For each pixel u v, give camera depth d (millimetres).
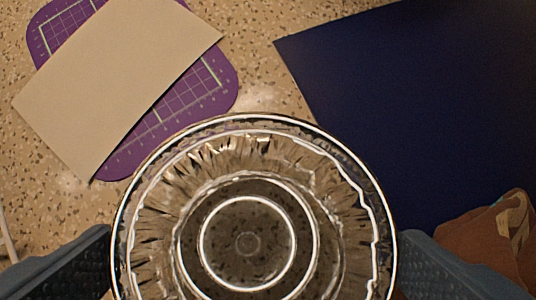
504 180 239
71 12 229
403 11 266
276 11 252
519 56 275
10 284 66
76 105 211
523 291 69
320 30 249
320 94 236
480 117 250
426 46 259
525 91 265
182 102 222
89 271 100
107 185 206
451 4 277
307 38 246
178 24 234
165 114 219
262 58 240
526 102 262
